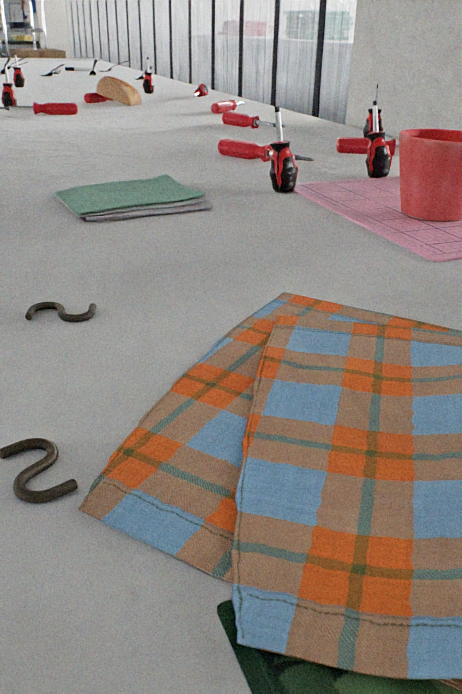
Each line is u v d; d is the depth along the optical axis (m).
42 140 1.280
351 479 0.326
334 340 0.469
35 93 2.128
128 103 1.832
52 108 1.622
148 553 0.283
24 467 0.337
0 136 1.308
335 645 0.237
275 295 0.558
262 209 0.826
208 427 0.368
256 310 0.528
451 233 0.730
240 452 0.348
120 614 0.254
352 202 0.852
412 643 0.234
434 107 1.362
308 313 0.519
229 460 0.341
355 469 0.333
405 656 0.231
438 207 0.760
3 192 0.879
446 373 0.415
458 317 0.526
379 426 0.369
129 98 1.831
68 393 0.405
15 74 2.269
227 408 0.388
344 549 0.281
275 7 2.593
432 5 1.322
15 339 0.474
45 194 0.872
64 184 0.930
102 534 0.293
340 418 0.376
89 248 0.666
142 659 0.236
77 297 0.546
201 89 2.096
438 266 0.636
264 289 0.571
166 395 0.400
